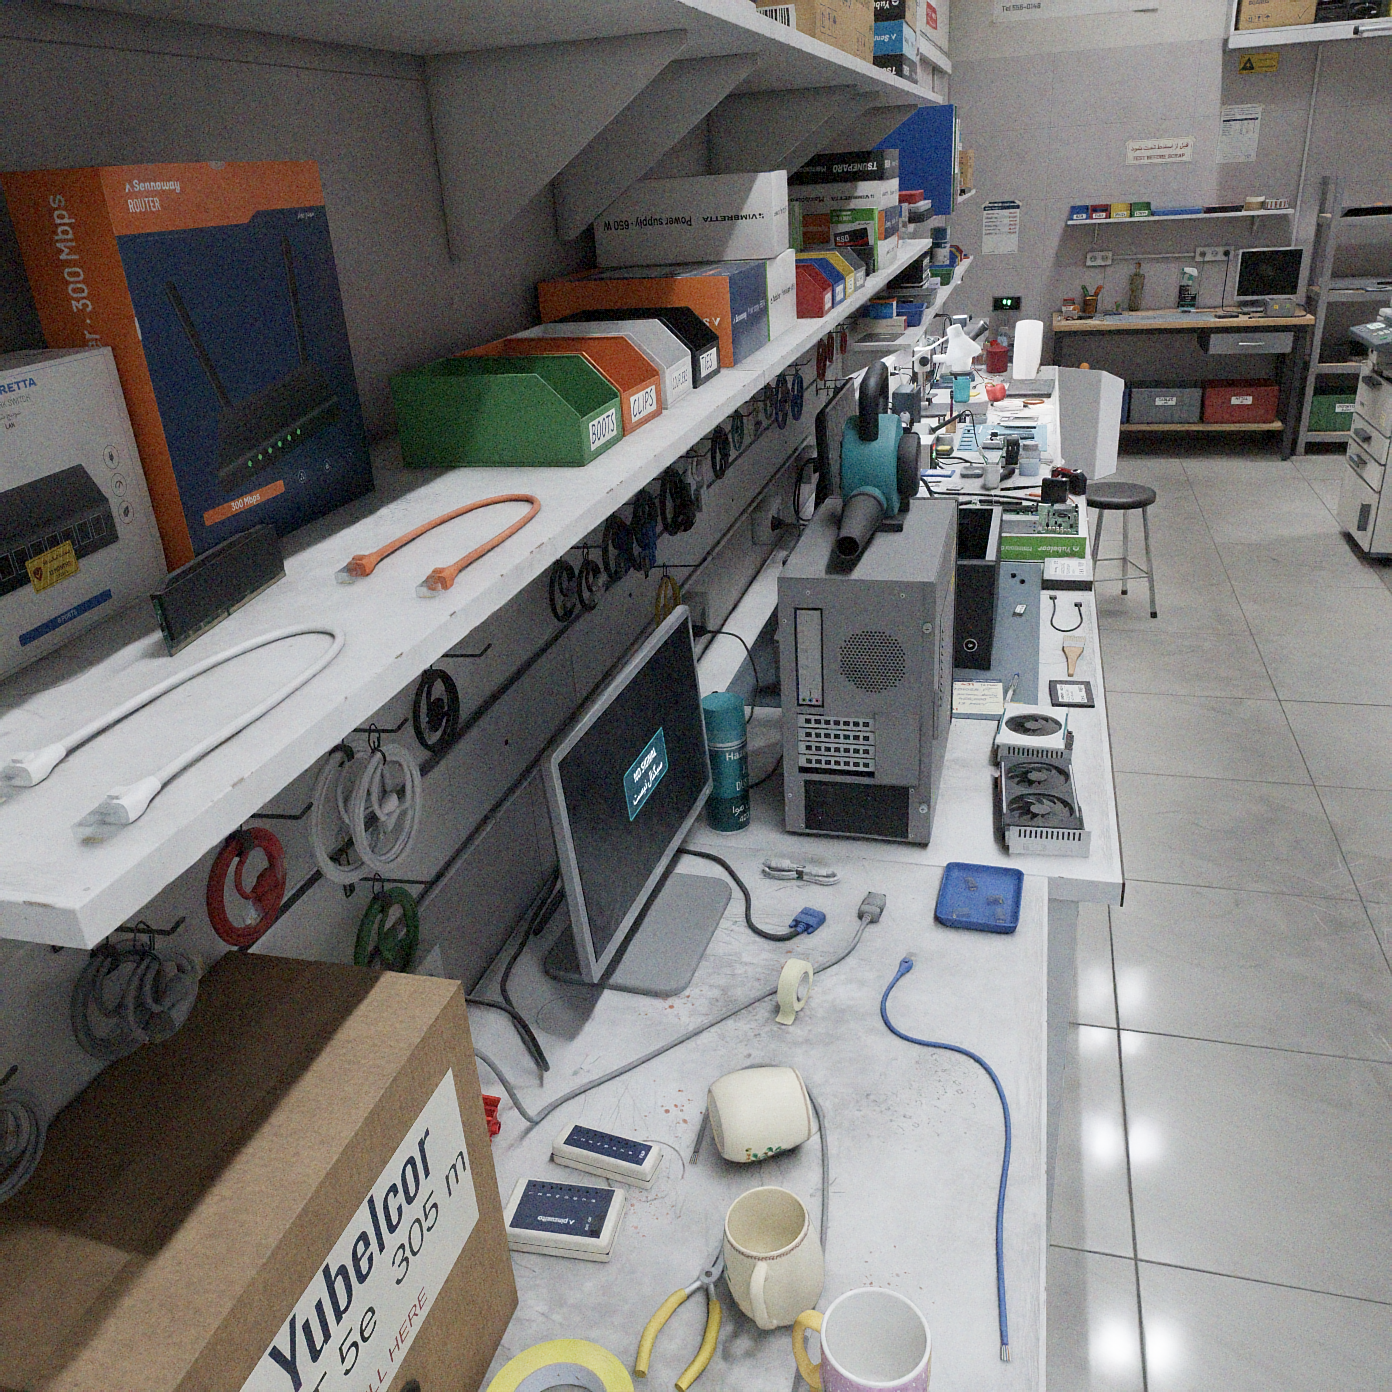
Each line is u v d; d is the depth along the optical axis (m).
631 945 1.424
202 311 0.725
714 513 2.261
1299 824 3.222
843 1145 1.131
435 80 1.165
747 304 1.429
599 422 0.985
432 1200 0.829
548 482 0.916
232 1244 0.652
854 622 1.492
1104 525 5.846
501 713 1.379
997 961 1.373
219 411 0.745
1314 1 6.092
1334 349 6.627
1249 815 3.280
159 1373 0.583
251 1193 0.685
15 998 0.722
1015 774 1.726
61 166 0.744
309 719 0.530
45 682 0.592
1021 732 1.823
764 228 1.510
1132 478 6.627
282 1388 0.663
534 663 1.463
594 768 1.229
